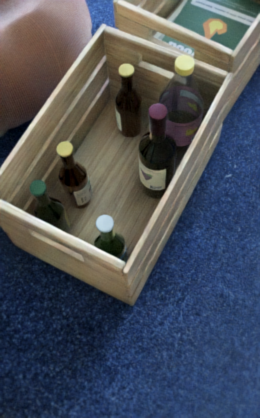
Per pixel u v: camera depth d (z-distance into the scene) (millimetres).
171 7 1397
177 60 934
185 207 1167
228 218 1154
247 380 998
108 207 1160
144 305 1071
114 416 971
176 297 1077
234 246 1125
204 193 1181
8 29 1019
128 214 1152
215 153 1226
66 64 1151
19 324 1055
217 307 1066
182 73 935
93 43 1053
